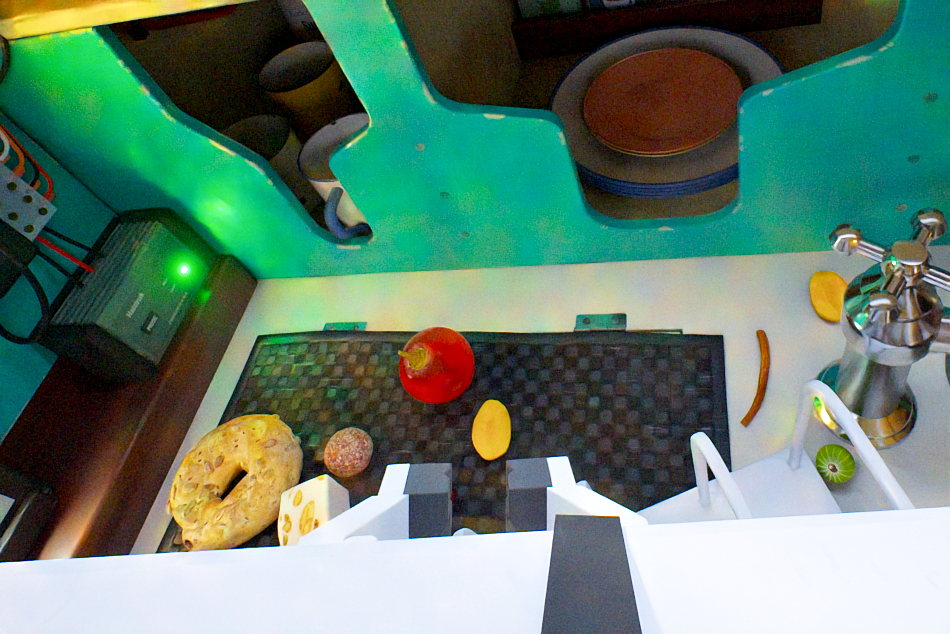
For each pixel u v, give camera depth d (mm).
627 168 540
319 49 692
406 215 511
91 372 494
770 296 481
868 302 289
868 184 437
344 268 578
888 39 355
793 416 420
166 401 494
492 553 98
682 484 403
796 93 385
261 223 537
